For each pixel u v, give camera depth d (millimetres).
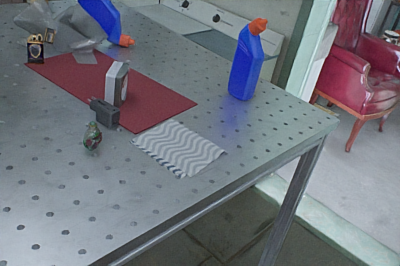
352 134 2729
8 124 876
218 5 2068
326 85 2751
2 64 1095
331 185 2433
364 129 3121
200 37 1834
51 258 615
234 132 1016
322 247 1991
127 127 942
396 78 2845
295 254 1920
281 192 2272
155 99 1076
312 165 1260
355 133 2710
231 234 1952
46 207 699
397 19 4445
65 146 848
